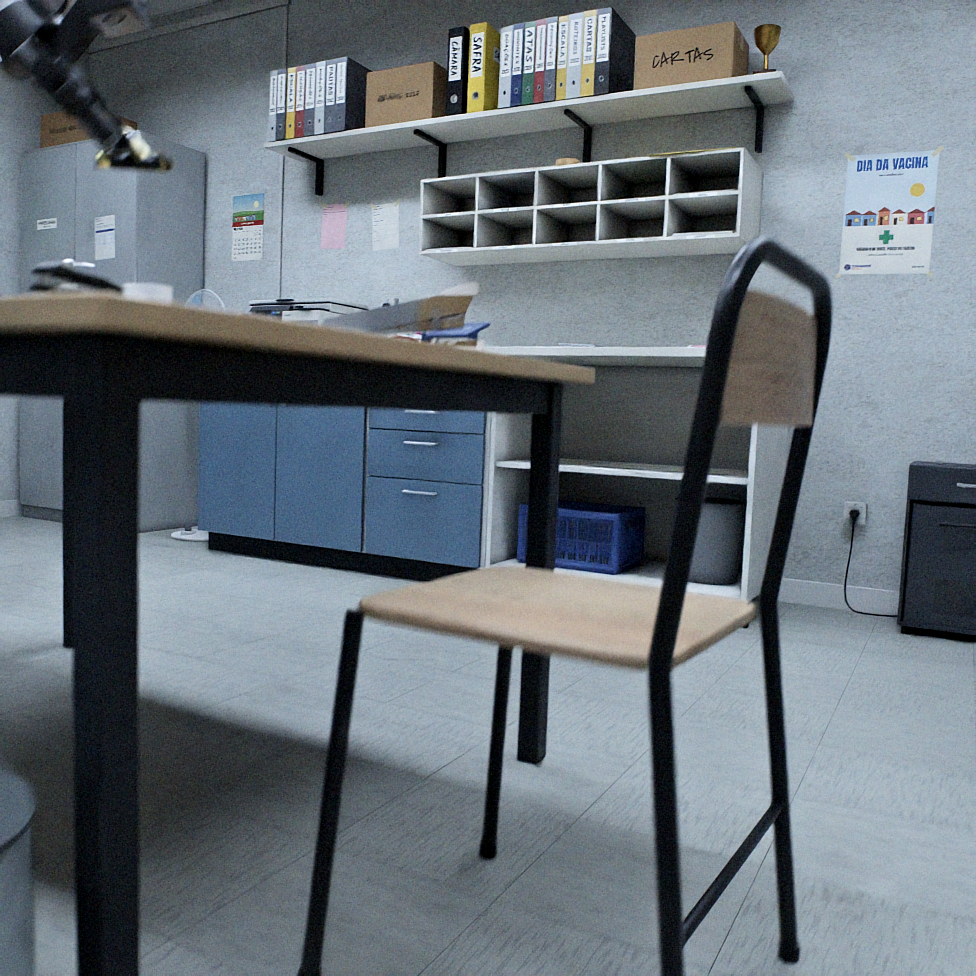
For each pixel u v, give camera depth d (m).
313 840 1.374
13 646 2.349
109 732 0.825
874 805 1.573
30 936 0.793
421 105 3.678
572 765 1.712
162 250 4.402
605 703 2.089
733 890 1.272
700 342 3.445
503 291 3.838
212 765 1.641
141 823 1.402
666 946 0.776
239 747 1.733
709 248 3.272
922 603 2.850
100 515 0.803
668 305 3.497
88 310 0.740
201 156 4.574
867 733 1.944
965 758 1.811
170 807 1.463
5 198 4.647
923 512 2.835
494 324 3.867
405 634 2.655
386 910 1.189
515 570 1.232
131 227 4.264
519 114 3.487
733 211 3.286
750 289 0.781
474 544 3.284
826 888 1.284
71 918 1.133
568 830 1.442
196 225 4.582
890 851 1.402
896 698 2.202
